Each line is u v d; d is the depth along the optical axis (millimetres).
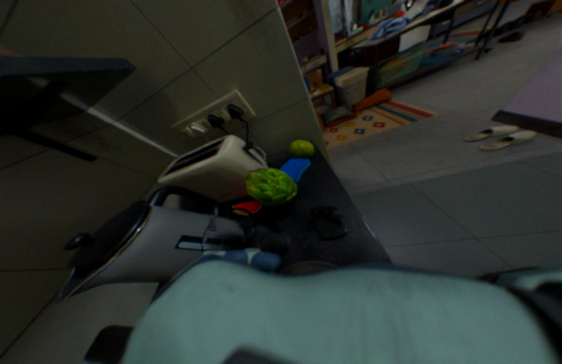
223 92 369
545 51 1307
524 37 1569
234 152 303
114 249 147
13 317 196
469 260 644
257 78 347
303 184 369
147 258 167
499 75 1336
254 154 384
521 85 1163
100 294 264
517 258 595
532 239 613
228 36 281
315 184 351
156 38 278
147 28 266
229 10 253
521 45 1498
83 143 337
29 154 265
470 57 1729
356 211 264
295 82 359
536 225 634
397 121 1474
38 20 250
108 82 285
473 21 2416
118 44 282
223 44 291
